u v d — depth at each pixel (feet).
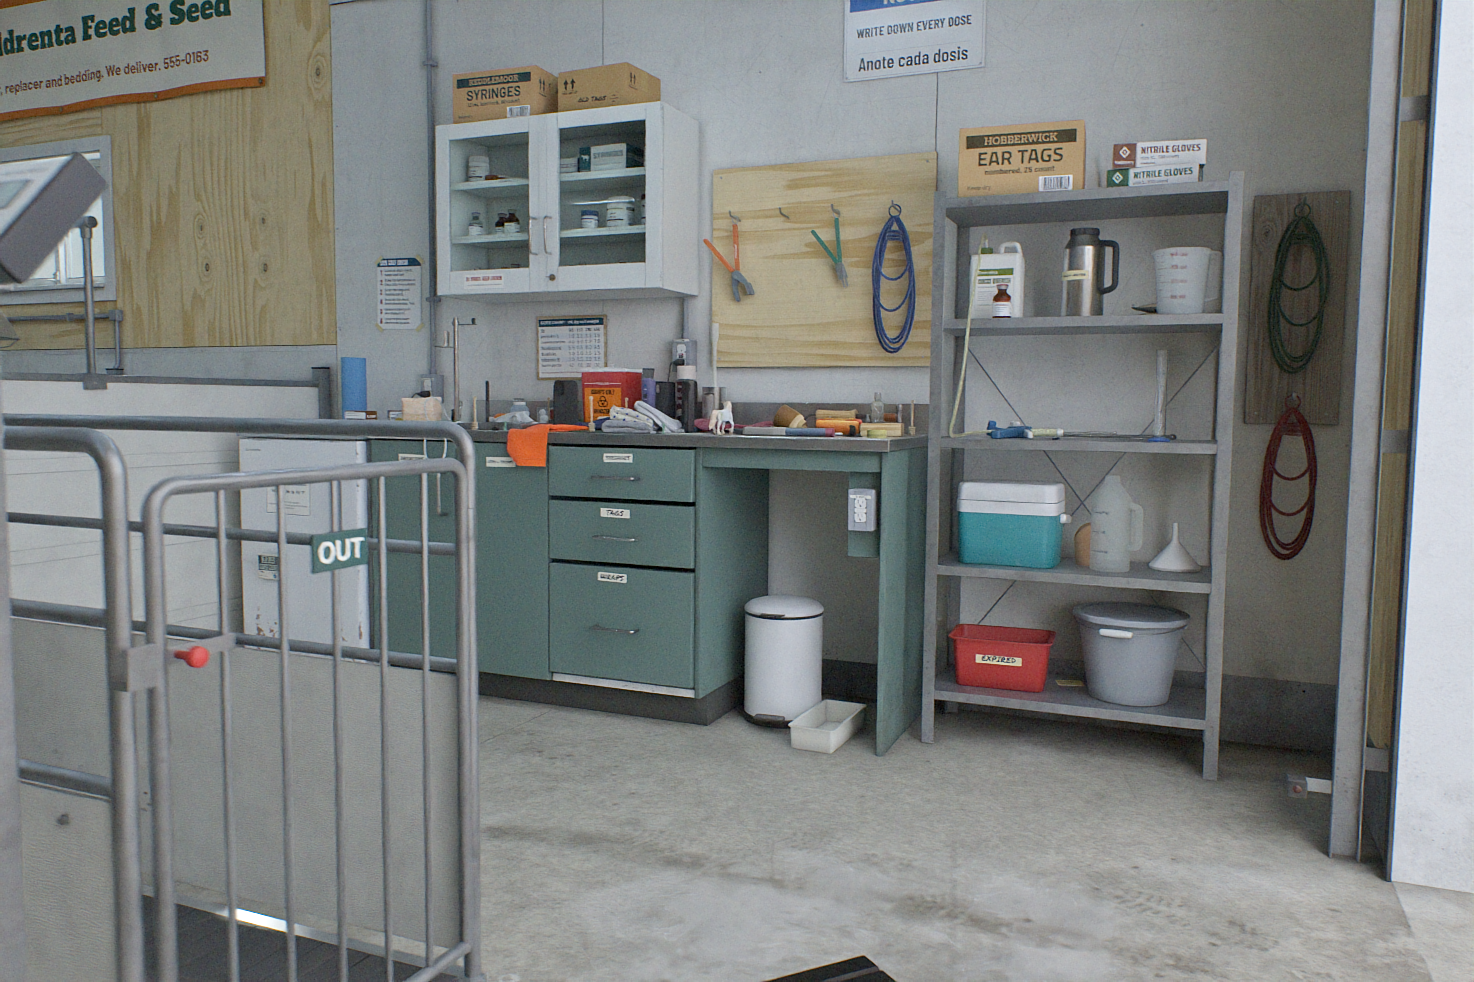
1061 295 10.193
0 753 3.624
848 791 9.188
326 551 4.563
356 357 14.074
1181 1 10.398
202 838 6.481
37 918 4.046
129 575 3.770
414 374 14.262
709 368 12.596
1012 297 10.412
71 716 6.868
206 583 13.096
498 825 8.384
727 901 7.140
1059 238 10.981
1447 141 7.125
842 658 12.142
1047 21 10.885
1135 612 10.263
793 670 10.903
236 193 15.256
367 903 6.007
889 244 11.601
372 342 14.497
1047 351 11.102
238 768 6.325
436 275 14.016
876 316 11.532
